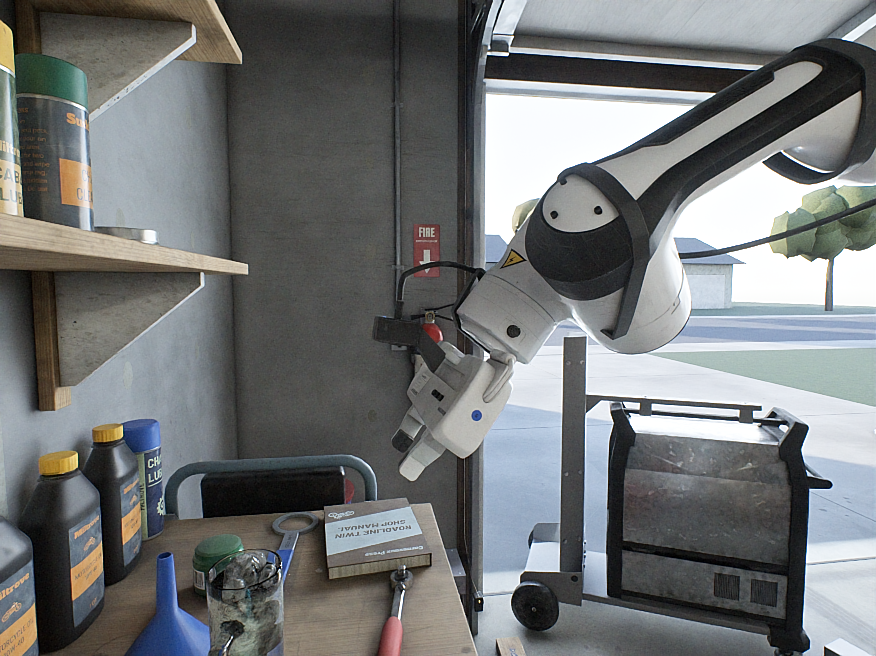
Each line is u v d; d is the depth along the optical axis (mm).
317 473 1014
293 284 1789
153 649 521
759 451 1716
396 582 700
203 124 1453
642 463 1826
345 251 1809
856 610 2013
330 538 805
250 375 1790
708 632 1885
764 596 1720
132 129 1002
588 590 1932
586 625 1925
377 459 1882
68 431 774
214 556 678
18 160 459
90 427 837
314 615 648
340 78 1763
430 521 910
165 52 699
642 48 1738
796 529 1668
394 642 565
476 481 1831
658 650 1792
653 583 1838
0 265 508
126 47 691
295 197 1769
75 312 706
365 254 1820
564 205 335
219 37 743
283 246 1775
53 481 594
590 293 347
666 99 2041
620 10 1573
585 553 2201
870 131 327
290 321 1797
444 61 1813
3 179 440
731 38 1720
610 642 1832
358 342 1839
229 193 1729
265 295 1778
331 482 1016
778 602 1707
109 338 715
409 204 1831
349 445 1862
